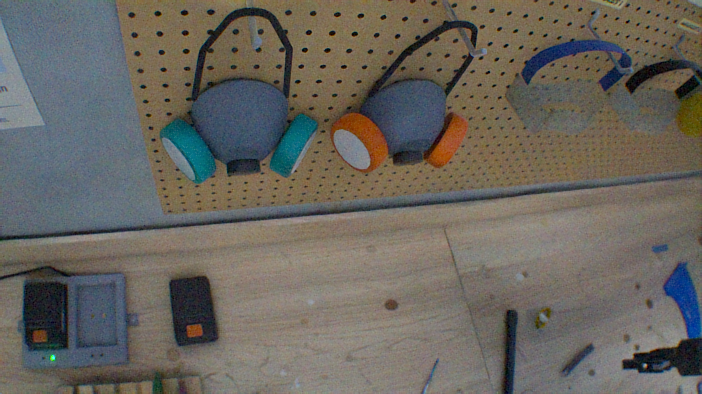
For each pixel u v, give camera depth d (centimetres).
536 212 110.3
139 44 39.4
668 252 118.0
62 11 35.7
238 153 45.3
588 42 46.8
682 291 110.6
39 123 47.1
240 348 77.8
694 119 67.9
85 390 63.7
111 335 71.3
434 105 49.7
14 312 68.6
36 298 64.7
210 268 83.8
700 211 133.1
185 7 37.2
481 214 101.5
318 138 61.0
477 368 86.6
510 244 104.1
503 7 45.6
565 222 112.3
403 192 82.5
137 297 77.3
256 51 44.3
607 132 79.0
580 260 107.3
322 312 85.1
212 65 44.5
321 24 43.1
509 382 84.6
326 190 75.1
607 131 78.6
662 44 56.3
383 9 43.0
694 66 53.7
